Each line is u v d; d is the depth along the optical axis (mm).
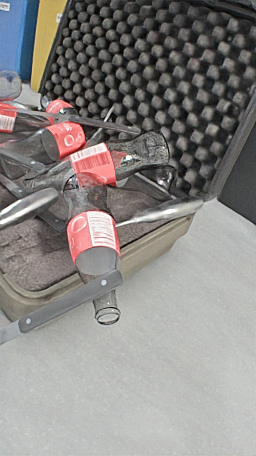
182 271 567
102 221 378
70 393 356
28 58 1176
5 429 302
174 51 546
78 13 671
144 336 445
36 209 420
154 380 394
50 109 664
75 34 668
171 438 336
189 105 550
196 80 530
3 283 352
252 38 463
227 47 488
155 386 388
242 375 424
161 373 404
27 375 360
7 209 403
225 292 550
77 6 649
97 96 685
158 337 448
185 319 485
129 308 478
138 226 496
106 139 693
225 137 541
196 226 685
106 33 620
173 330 464
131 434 332
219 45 491
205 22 503
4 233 417
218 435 348
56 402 343
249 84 494
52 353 392
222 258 621
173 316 484
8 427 305
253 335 486
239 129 502
